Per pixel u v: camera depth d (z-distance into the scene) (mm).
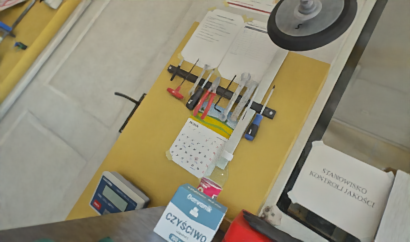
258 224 467
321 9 524
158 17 1203
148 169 814
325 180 795
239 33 905
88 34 1317
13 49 1310
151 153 833
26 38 1312
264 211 674
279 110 755
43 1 1299
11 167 1129
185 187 461
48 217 979
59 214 958
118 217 415
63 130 1113
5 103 1256
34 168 1085
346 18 491
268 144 727
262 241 417
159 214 522
